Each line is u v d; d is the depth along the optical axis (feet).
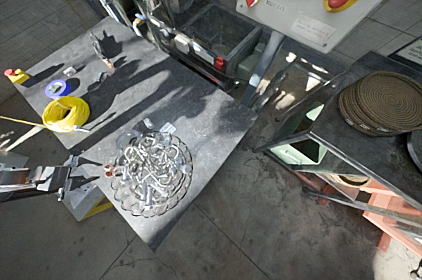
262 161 4.081
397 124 1.420
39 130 4.670
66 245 3.552
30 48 4.781
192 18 2.823
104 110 2.055
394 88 1.560
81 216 2.396
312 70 3.550
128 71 2.286
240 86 4.979
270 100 4.641
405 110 1.468
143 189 1.101
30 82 2.219
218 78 3.120
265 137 4.319
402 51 1.625
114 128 1.952
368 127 1.532
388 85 1.575
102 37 2.578
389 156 1.540
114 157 1.814
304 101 3.080
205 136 1.867
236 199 3.770
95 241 3.559
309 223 3.530
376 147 1.578
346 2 0.898
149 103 2.068
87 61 2.391
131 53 2.418
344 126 1.673
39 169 1.142
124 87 2.181
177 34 2.850
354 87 1.612
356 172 1.875
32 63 5.040
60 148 4.431
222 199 3.782
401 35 2.181
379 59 1.813
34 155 4.383
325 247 3.356
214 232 3.536
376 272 3.172
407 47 1.577
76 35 5.488
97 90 2.180
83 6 5.136
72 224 3.705
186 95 2.093
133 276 3.298
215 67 2.850
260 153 4.160
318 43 1.176
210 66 2.851
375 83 1.590
